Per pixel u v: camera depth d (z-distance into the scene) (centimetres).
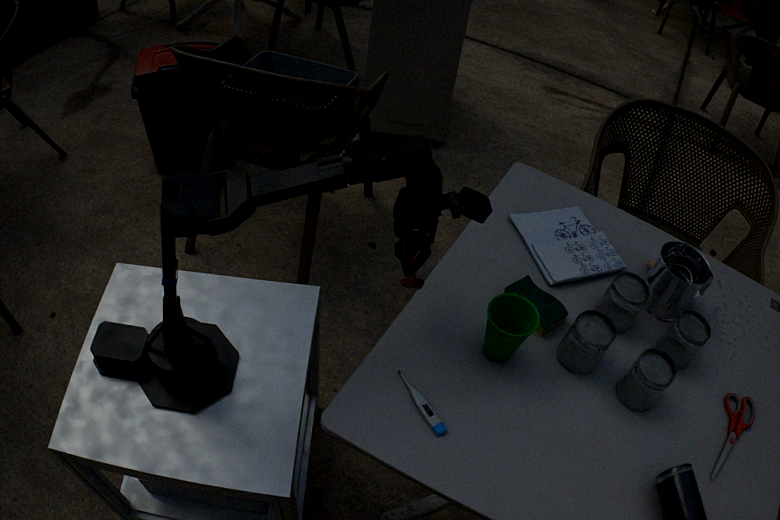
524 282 102.6
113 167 223.5
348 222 216.5
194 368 96.9
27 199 204.9
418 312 98.6
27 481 129.7
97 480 102.3
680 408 90.3
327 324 184.1
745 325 105.4
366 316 188.2
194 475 90.3
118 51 293.9
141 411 96.8
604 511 76.5
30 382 151.6
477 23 361.2
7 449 134.6
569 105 299.9
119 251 193.1
